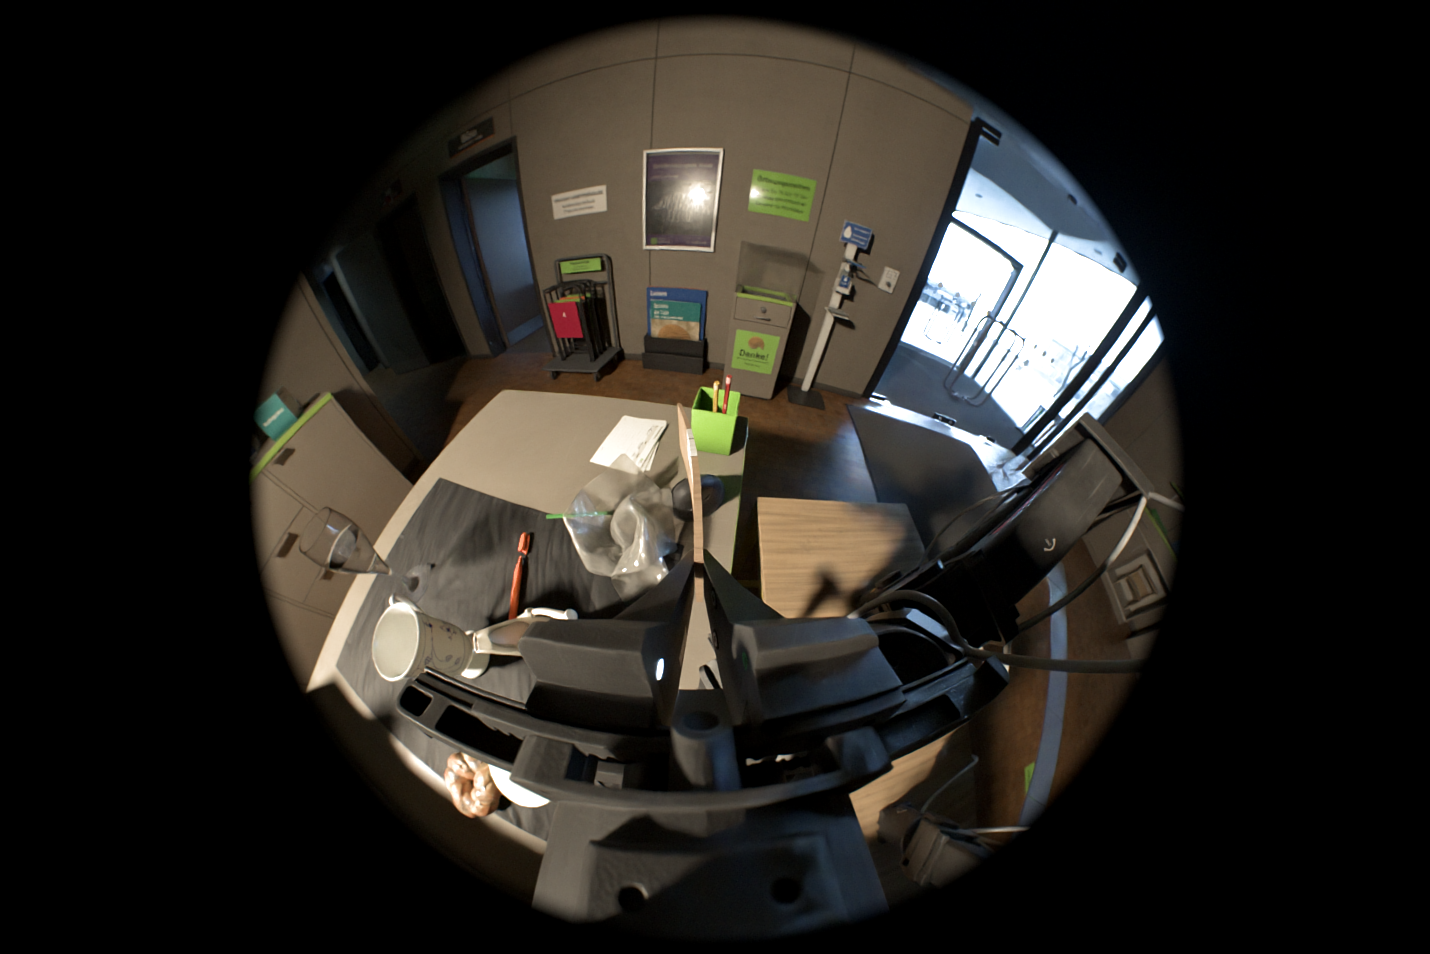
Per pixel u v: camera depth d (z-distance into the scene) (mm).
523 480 415
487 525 346
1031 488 160
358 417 712
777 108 611
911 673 81
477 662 207
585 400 582
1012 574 107
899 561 422
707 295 1731
